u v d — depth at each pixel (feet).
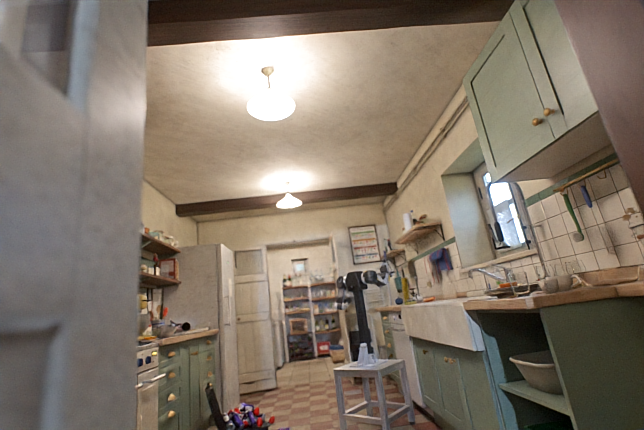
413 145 11.728
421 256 12.907
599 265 5.167
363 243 17.144
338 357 19.790
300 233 17.176
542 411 5.064
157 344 6.985
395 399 11.000
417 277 13.635
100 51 1.677
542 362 5.057
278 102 7.233
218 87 7.589
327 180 13.879
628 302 4.012
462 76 8.326
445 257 10.456
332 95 8.403
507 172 5.491
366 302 16.065
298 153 11.211
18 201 1.086
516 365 4.893
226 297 12.216
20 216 1.087
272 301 24.829
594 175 5.084
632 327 3.929
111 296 1.543
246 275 16.175
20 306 1.050
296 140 10.354
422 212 12.383
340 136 10.460
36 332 1.146
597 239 4.964
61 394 1.186
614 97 2.319
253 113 7.206
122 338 1.595
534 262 6.619
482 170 10.005
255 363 15.096
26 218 1.110
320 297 25.055
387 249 16.568
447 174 10.519
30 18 1.801
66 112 1.369
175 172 11.417
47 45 1.756
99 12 1.708
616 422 3.630
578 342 3.855
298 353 23.028
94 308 1.411
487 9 5.894
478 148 8.890
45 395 1.152
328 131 10.075
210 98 7.922
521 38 4.841
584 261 5.434
